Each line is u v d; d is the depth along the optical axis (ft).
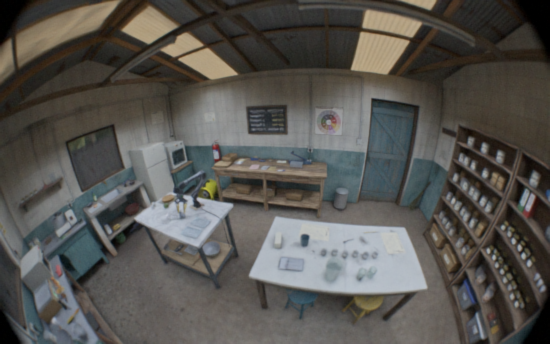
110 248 6.062
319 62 8.475
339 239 4.912
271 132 10.507
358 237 4.872
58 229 3.290
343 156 9.832
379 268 3.654
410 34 3.964
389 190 10.137
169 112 11.888
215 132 11.649
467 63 2.151
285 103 9.541
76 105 4.530
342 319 4.255
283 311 4.858
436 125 7.045
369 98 7.998
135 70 7.748
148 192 9.539
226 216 6.311
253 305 5.113
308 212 10.298
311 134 9.880
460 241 3.934
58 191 4.010
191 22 2.630
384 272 3.495
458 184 4.740
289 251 4.663
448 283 3.694
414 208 9.328
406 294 2.987
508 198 1.654
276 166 10.032
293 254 4.549
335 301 4.987
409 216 8.699
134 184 8.222
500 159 2.174
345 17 4.394
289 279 3.788
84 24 1.673
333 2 1.931
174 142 11.773
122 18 3.061
